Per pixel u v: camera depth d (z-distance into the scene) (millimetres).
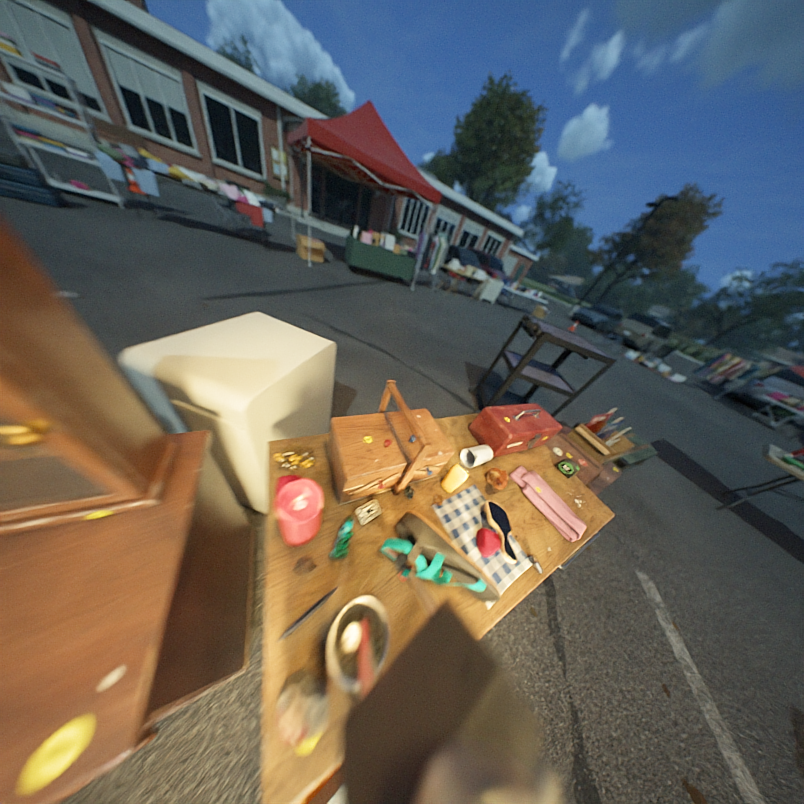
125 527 346
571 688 965
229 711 686
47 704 230
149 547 338
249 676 744
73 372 259
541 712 885
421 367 2844
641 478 2435
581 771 804
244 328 797
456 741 112
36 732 219
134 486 344
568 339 1761
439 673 145
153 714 288
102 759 219
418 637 179
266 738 297
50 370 235
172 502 387
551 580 1293
